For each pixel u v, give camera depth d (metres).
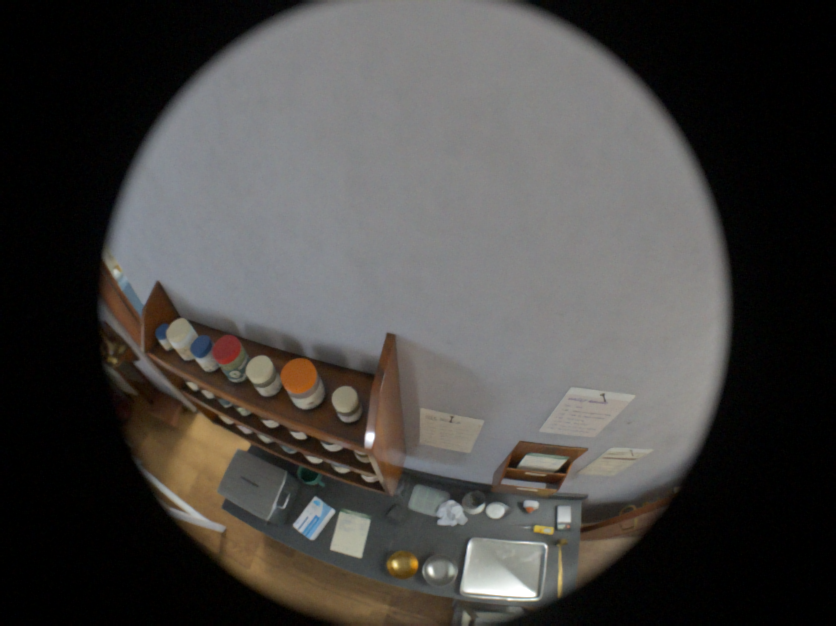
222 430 2.242
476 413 0.759
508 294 0.471
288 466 1.326
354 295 0.564
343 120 0.340
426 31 0.243
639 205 0.308
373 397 0.566
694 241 0.304
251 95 0.327
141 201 0.530
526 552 1.018
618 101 0.236
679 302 0.376
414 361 0.661
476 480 1.206
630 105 0.233
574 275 0.412
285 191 0.437
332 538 1.087
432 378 0.690
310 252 0.516
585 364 0.533
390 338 0.607
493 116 0.297
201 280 0.681
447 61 0.264
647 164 0.270
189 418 2.281
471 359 0.607
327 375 0.736
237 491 1.031
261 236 0.518
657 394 0.539
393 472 0.878
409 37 0.251
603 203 0.325
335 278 0.545
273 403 0.672
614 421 0.649
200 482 1.868
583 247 0.377
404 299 0.538
